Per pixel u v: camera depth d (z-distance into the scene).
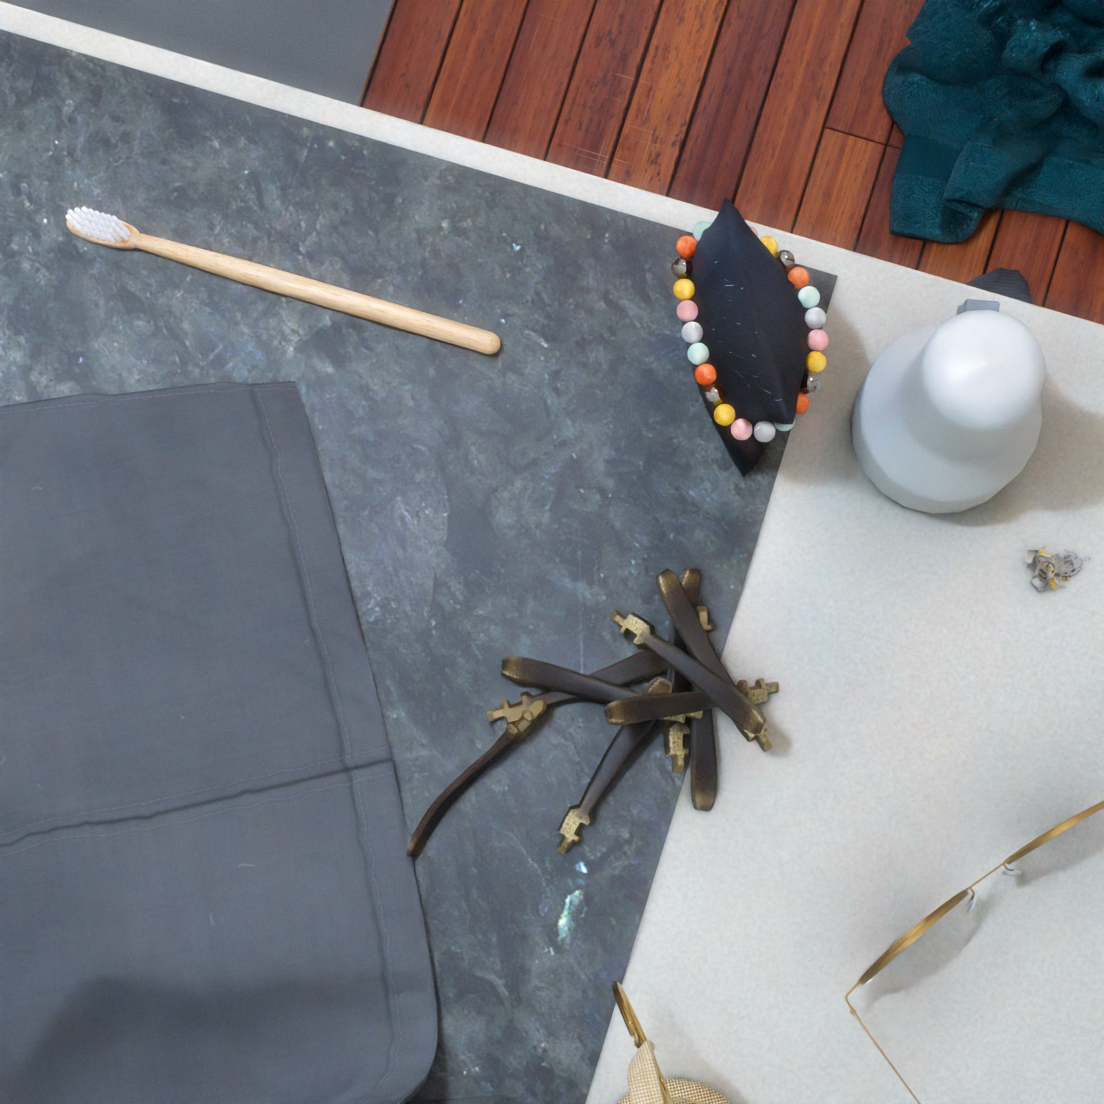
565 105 1.848
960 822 0.792
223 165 0.833
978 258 1.818
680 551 0.807
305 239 0.828
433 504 0.813
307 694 0.803
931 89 1.806
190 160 0.834
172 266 0.828
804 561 0.807
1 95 0.840
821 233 1.825
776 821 0.795
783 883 0.792
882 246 1.822
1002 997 0.784
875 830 0.793
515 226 0.826
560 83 1.850
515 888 0.794
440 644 0.806
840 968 0.787
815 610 0.804
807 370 0.814
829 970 0.787
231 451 0.816
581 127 1.845
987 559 0.804
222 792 0.799
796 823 0.794
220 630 0.807
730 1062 0.784
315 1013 0.784
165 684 0.805
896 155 1.832
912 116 1.803
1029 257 1.816
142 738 0.802
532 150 1.844
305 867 0.794
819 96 1.841
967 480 0.758
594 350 0.818
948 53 1.787
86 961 0.771
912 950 0.787
